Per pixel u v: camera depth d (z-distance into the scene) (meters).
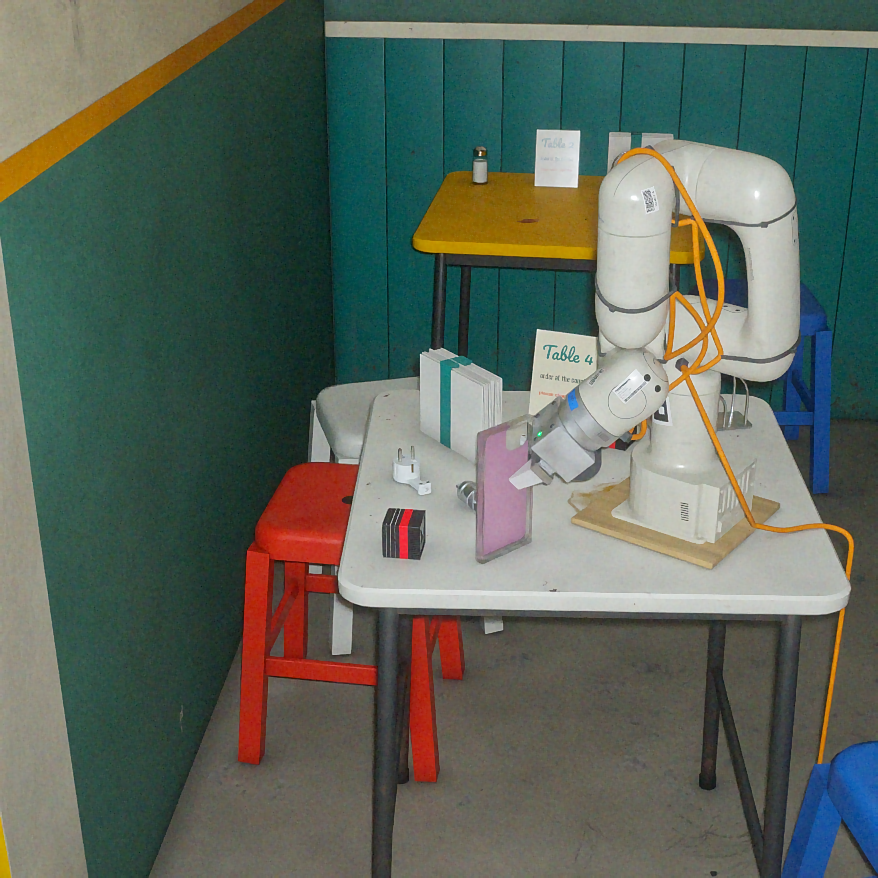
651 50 3.455
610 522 1.736
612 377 1.560
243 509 2.794
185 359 2.307
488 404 1.867
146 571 2.126
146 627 2.136
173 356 2.233
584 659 2.756
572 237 2.883
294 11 3.114
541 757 2.474
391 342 3.840
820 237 3.615
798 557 1.674
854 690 2.658
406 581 1.622
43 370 1.661
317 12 3.404
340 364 3.880
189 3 2.243
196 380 2.384
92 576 1.871
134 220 1.997
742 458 1.730
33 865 1.517
